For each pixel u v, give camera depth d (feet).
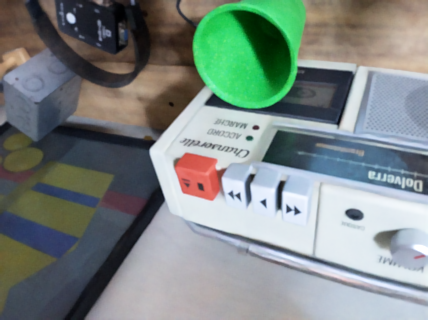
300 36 0.905
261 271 1.083
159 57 1.403
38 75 1.524
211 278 1.091
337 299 0.976
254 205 0.759
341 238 0.770
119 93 1.655
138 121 1.736
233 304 1.015
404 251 0.642
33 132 1.629
